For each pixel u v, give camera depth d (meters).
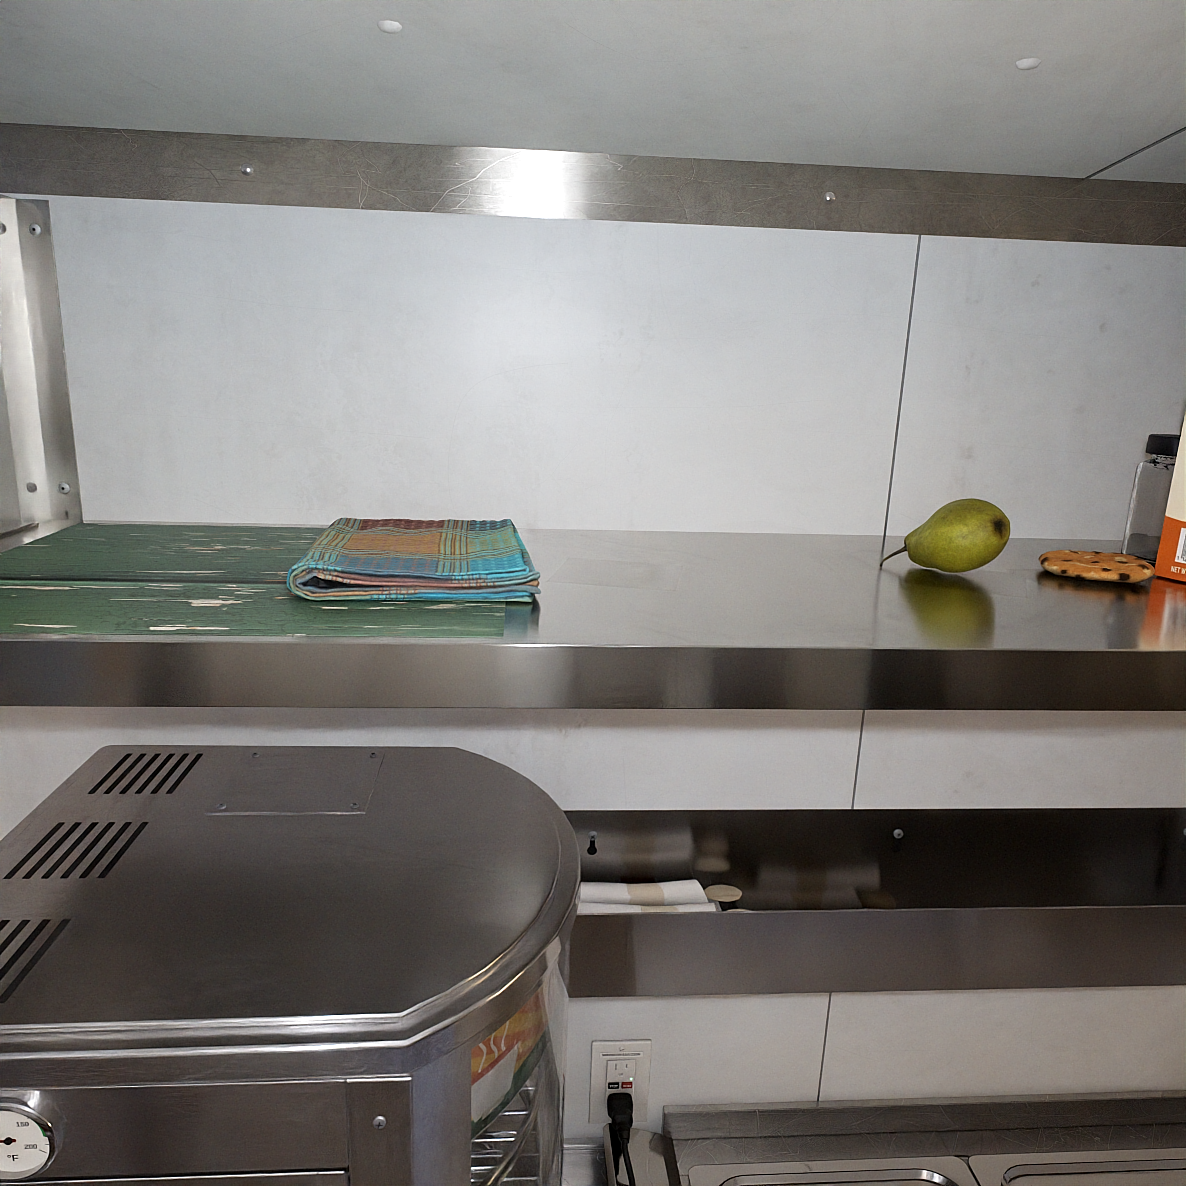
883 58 0.599
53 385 0.814
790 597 0.650
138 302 0.804
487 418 0.851
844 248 0.835
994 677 0.549
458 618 0.569
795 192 0.817
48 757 0.905
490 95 0.678
